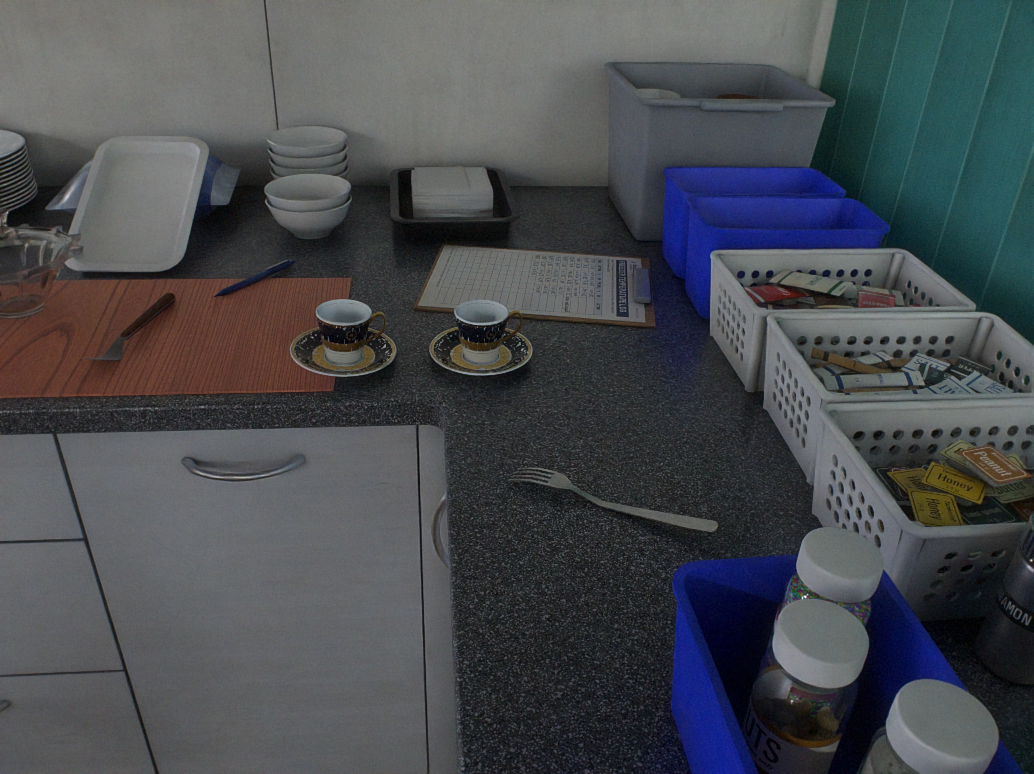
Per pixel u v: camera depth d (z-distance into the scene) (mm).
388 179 1543
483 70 1460
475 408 923
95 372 954
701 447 875
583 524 766
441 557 951
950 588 655
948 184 1168
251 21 1386
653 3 1429
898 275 1074
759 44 1480
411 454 994
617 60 1472
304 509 1021
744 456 864
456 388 956
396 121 1491
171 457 966
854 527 708
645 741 577
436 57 1442
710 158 1282
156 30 1379
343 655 1157
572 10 1423
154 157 1315
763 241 1057
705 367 1016
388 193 1507
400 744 1266
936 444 806
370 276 1205
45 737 1188
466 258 1261
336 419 934
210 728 1209
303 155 1363
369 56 1431
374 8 1393
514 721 587
